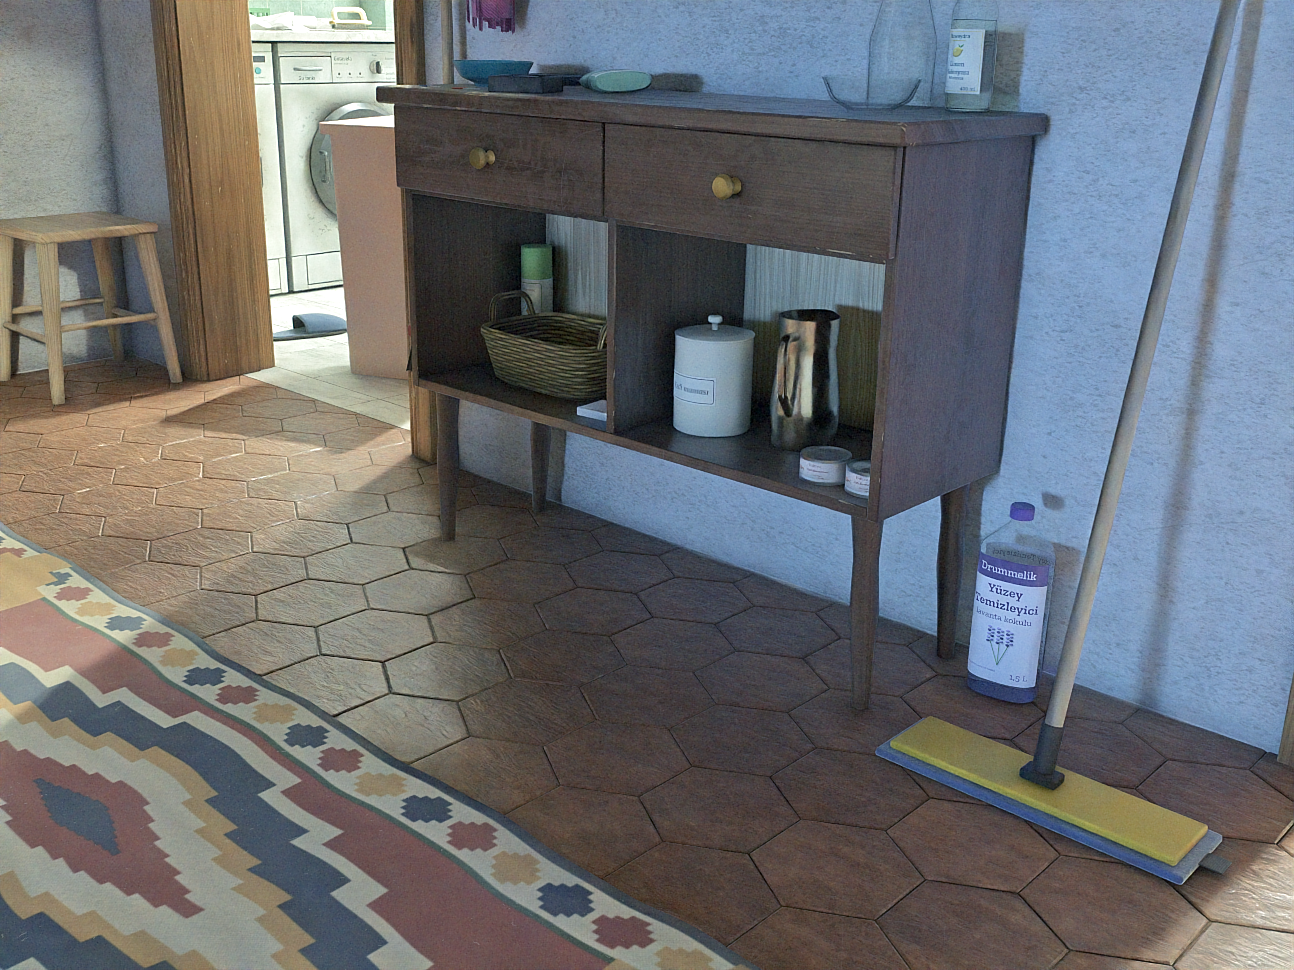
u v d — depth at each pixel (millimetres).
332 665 2026
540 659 2060
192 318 3559
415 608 2230
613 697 1949
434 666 2031
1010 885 1535
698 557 2469
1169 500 1854
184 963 1372
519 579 2355
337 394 3498
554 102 1968
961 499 2004
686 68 2262
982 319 1873
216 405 3379
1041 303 1918
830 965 1398
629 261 2033
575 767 1761
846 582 2274
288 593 2279
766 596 2306
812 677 2019
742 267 2237
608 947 1404
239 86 3486
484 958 1388
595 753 1796
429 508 2690
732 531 2427
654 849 1588
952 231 1759
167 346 3547
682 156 1852
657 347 2126
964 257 1797
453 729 1850
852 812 1672
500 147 2099
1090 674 1997
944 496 2011
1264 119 1661
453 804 1653
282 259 4694
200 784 1693
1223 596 1832
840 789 1722
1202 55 1694
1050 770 1689
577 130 1977
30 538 2495
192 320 3561
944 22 1924
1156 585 1895
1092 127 1811
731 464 1963
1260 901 1516
